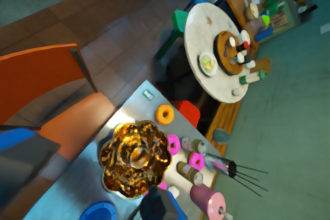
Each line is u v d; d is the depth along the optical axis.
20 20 0.865
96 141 0.366
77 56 0.327
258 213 0.719
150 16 1.464
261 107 1.184
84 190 0.336
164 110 0.466
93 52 1.086
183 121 0.550
